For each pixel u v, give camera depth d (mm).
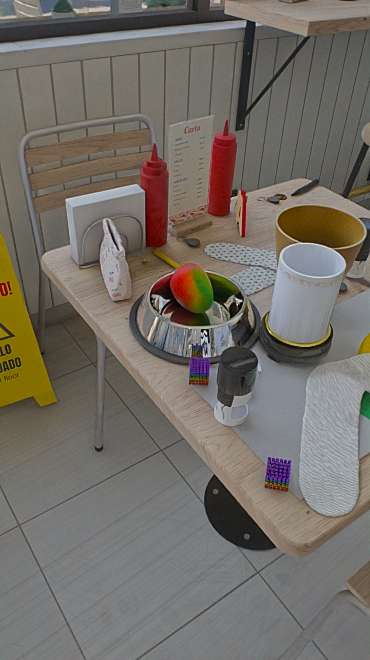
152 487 1499
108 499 1464
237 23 1811
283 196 1288
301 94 2099
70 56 1496
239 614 1243
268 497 650
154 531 1396
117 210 989
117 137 1543
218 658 1169
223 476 684
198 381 782
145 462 1563
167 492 1488
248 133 2053
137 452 1589
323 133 2303
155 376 802
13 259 1765
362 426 739
